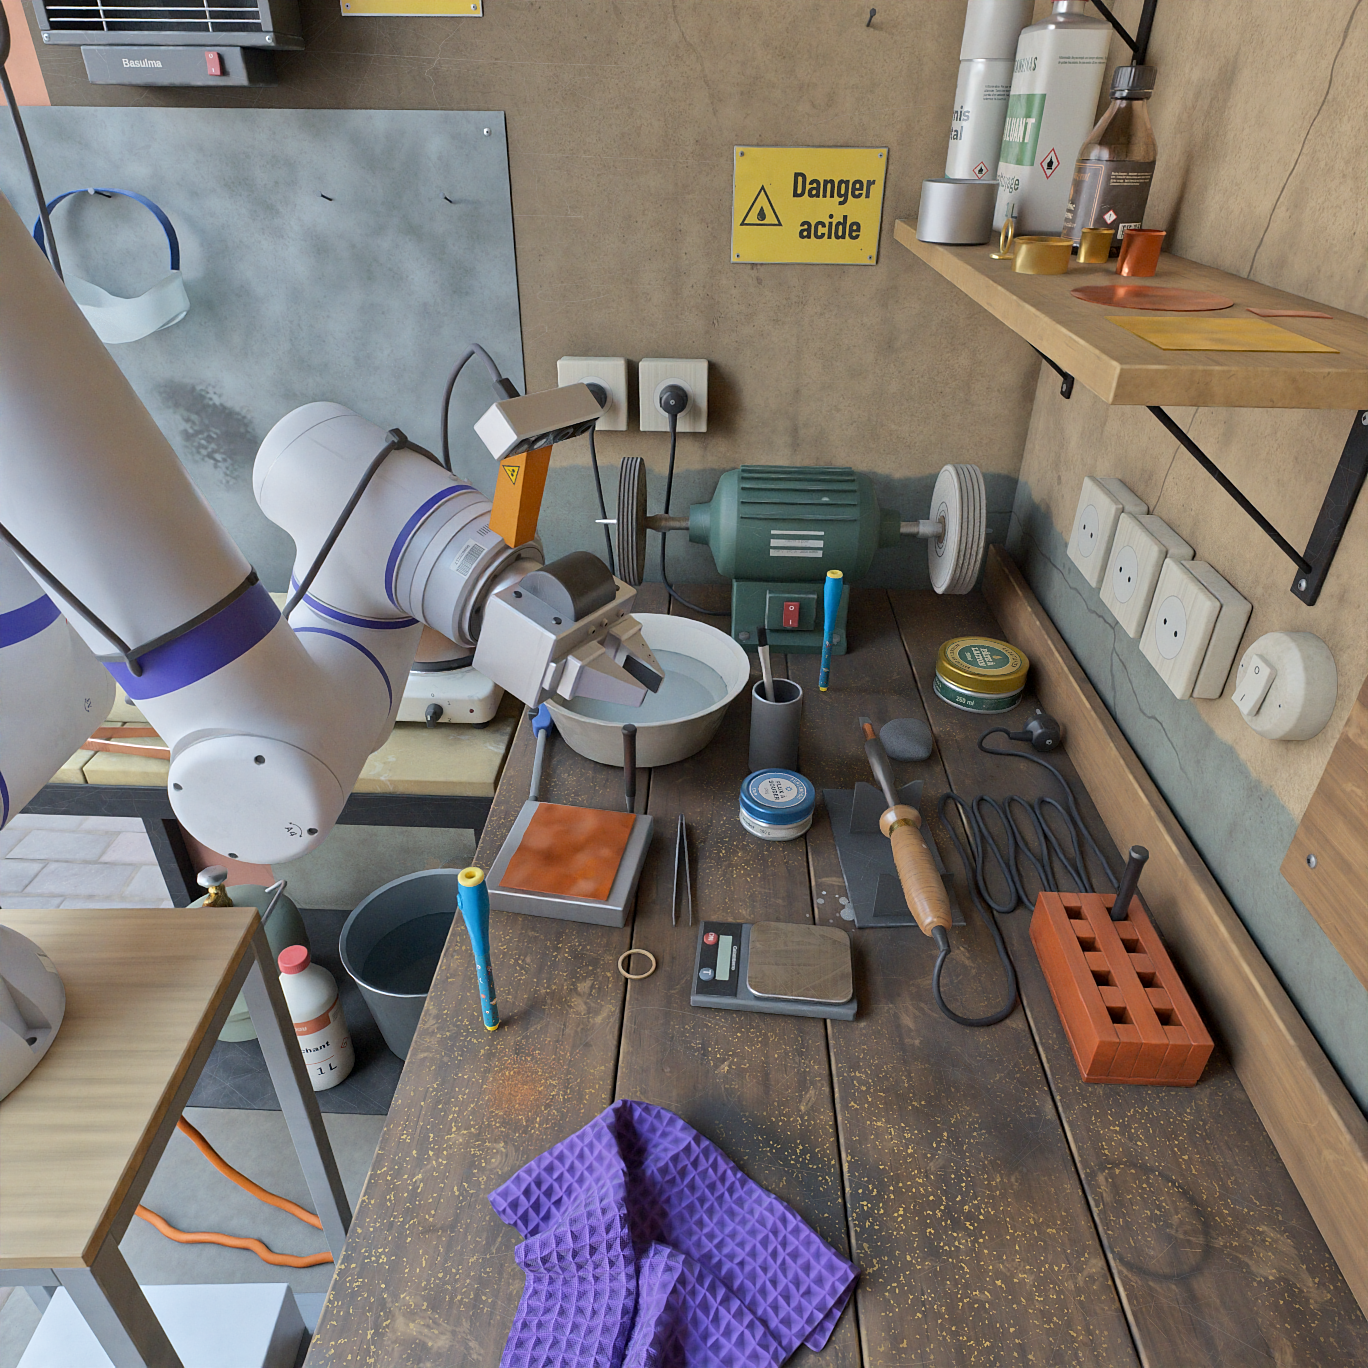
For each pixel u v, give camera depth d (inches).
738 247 43.55
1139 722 34.29
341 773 23.18
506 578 24.56
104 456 19.09
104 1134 26.40
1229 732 28.34
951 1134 24.19
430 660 43.33
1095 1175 23.31
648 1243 21.05
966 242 33.80
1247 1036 25.25
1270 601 26.45
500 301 45.20
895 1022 27.15
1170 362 18.46
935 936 27.10
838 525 42.57
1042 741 38.09
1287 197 26.20
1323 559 23.90
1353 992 22.63
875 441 48.05
